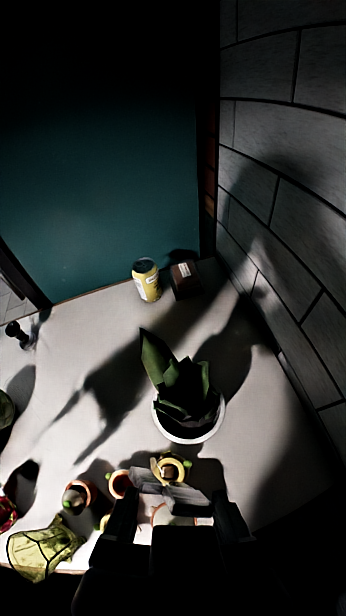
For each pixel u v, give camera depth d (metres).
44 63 0.170
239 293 0.563
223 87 0.269
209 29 0.196
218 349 0.465
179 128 0.370
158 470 0.293
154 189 0.474
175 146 0.402
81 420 0.374
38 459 0.314
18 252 0.443
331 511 0.302
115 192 0.443
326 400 0.302
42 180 0.346
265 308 0.446
